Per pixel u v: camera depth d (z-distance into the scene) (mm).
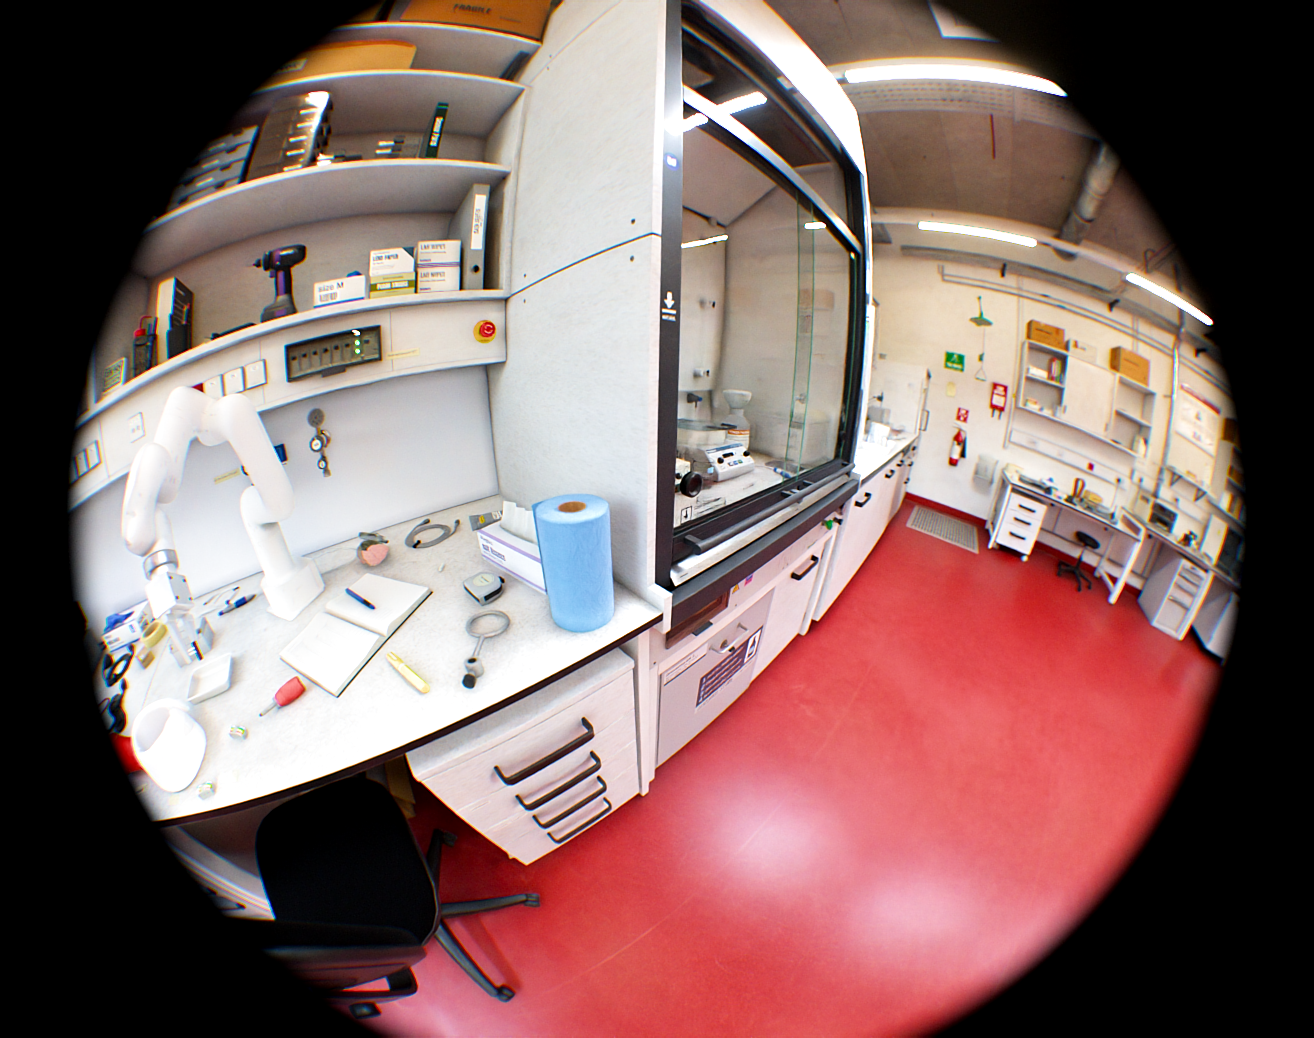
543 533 490
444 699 396
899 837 691
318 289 408
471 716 384
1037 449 2281
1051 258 1348
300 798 333
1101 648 1052
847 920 466
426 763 382
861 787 928
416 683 397
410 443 853
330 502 716
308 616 481
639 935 513
